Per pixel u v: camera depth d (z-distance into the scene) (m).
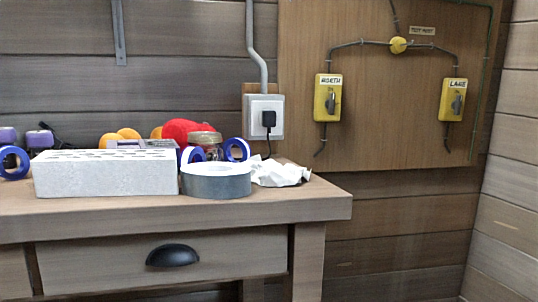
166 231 0.877
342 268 1.762
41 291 0.922
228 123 1.433
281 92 1.424
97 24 1.232
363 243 1.746
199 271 0.987
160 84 1.336
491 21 1.517
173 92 1.354
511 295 1.720
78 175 0.873
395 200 1.712
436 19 1.471
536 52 1.486
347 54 1.436
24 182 0.989
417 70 1.521
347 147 1.556
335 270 1.757
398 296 1.894
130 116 1.346
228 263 0.999
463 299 1.973
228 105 1.412
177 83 1.348
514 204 1.666
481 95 1.624
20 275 0.885
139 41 1.277
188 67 1.339
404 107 1.559
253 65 1.388
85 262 0.911
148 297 1.585
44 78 1.245
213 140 1.070
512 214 1.671
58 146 1.158
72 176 0.871
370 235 1.740
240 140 1.143
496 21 1.531
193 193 0.905
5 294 0.890
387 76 1.500
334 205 0.957
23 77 1.230
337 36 1.406
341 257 1.742
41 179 0.862
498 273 1.768
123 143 1.086
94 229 0.837
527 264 1.632
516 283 1.690
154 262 0.933
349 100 1.495
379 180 1.659
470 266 1.914
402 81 1.521
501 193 1.709
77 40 1.233
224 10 1.307
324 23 1.380
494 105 1.676
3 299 0.893
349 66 1.452
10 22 1.173
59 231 0.821
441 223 1.812
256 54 1.294
